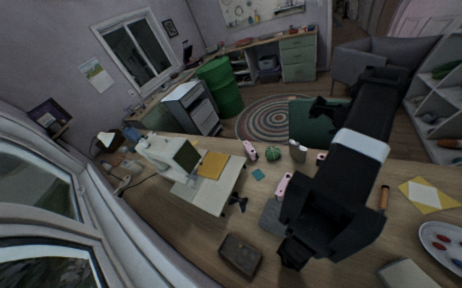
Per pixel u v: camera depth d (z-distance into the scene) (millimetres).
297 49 1984
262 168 673
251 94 2751
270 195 571
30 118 928
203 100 1872
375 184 438
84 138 1527
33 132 639
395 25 1430
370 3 2785
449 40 869
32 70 1004
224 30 2662
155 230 640
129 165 996
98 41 1439
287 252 300
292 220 157
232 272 428
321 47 2167
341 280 310
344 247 108
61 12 1085
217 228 553
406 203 354
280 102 2227
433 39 931
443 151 843
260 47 2654
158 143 620
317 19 1869
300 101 665
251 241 479
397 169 430
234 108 2329
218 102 2221
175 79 2313
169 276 288
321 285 322
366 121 138
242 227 523
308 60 2034
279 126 1862
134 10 1698
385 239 325
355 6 4113
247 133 1995
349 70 1392
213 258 479
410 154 993
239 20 2377
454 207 303
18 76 952
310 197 159
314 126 701
